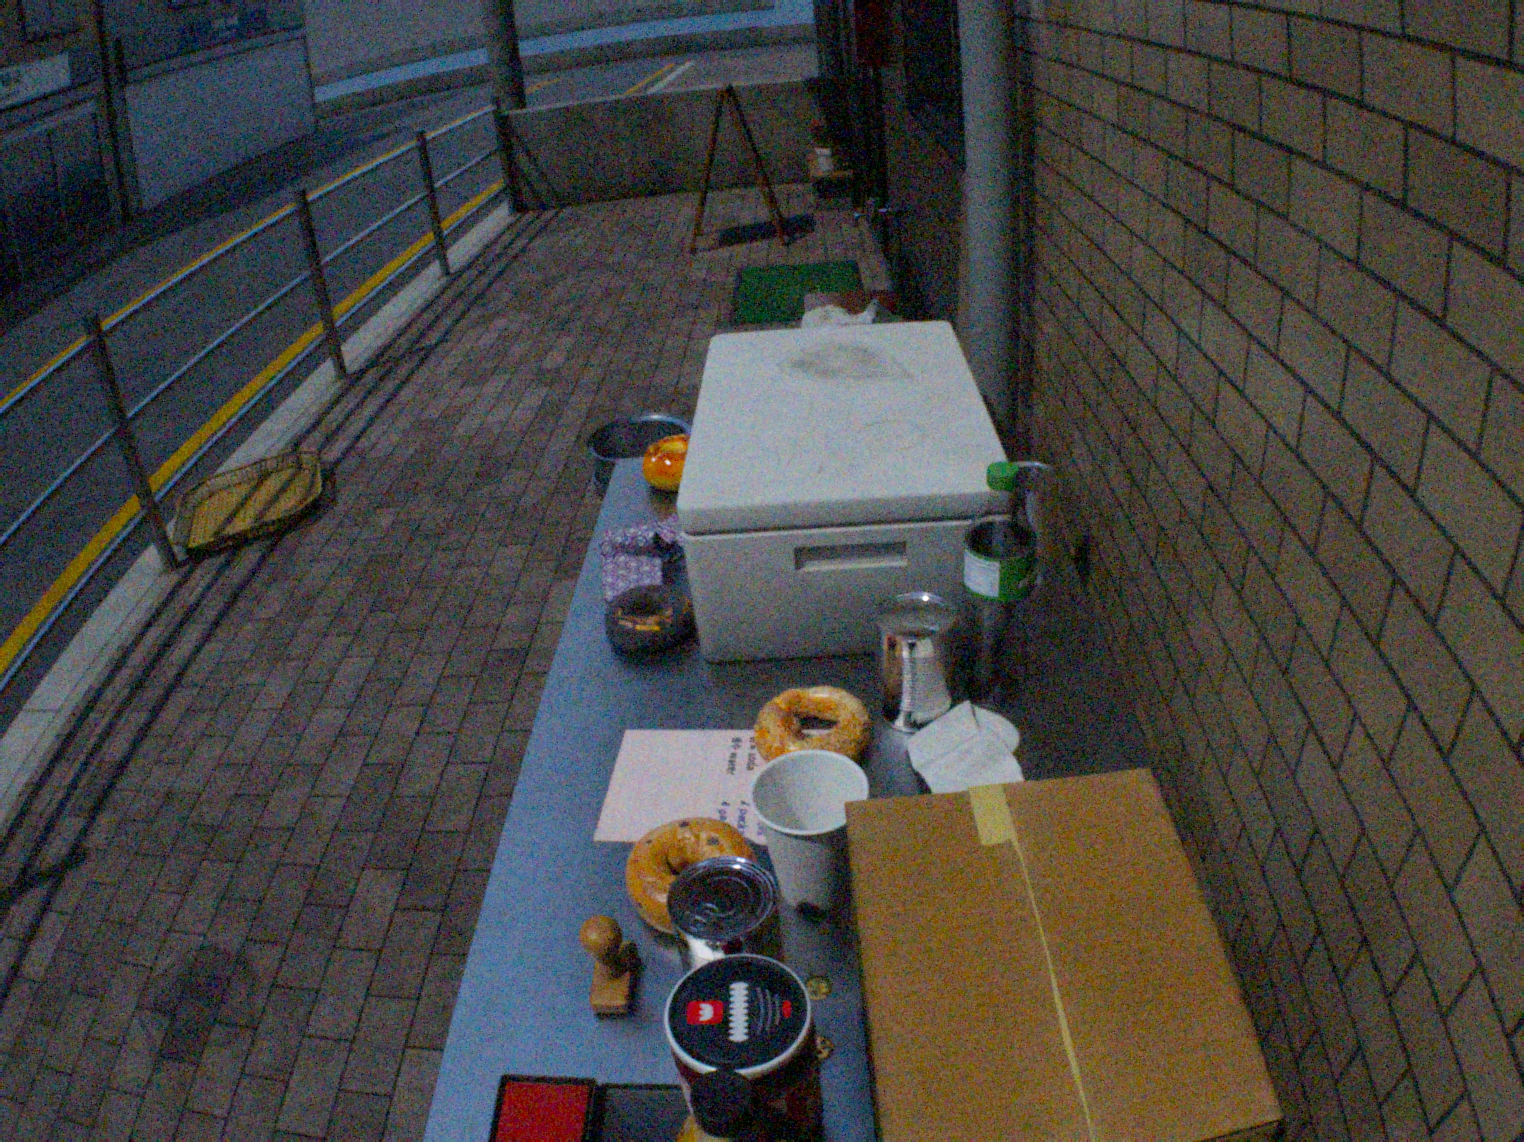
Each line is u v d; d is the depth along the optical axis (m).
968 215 1.352
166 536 2.880
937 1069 0.524
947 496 0.966
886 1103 0.509
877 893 0.636
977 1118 0.495
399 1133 1.364
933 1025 0.549
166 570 2.920
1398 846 0.494
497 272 5.471
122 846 1.904
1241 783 0.754
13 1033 1.440
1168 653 0.938
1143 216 0.885
